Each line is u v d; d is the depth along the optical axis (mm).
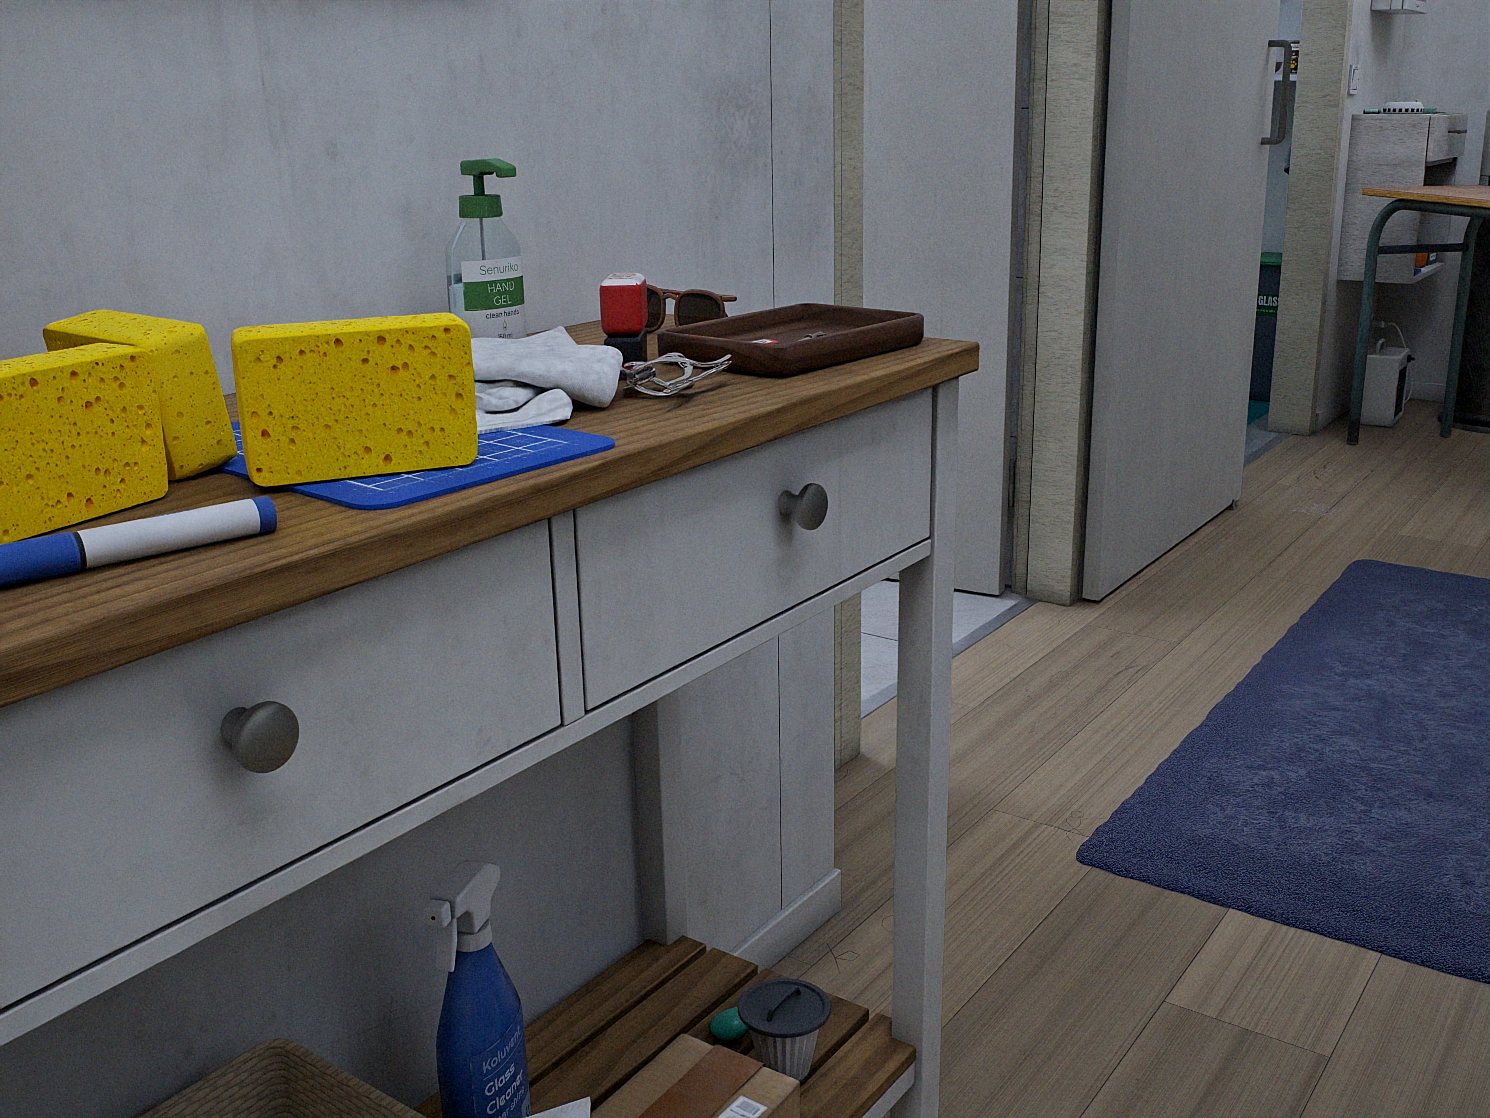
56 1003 582
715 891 1615
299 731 665
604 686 845
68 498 674
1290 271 4238
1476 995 1636
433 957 1256
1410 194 3816
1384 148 4152
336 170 1039
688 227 1384
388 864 1194
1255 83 3230
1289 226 4207
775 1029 1223
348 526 669
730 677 1570
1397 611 2845
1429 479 3828
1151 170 2787
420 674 722
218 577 600
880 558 1095
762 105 1449
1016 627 2816
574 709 826
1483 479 3819
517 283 1096
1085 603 2941
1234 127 3156
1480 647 2652
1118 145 2657
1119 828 2026
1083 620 2846
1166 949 1744
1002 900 1860
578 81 1228
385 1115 991
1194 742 2289
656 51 1304
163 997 1030
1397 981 1667
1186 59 2850
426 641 722
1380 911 1802
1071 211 2703
